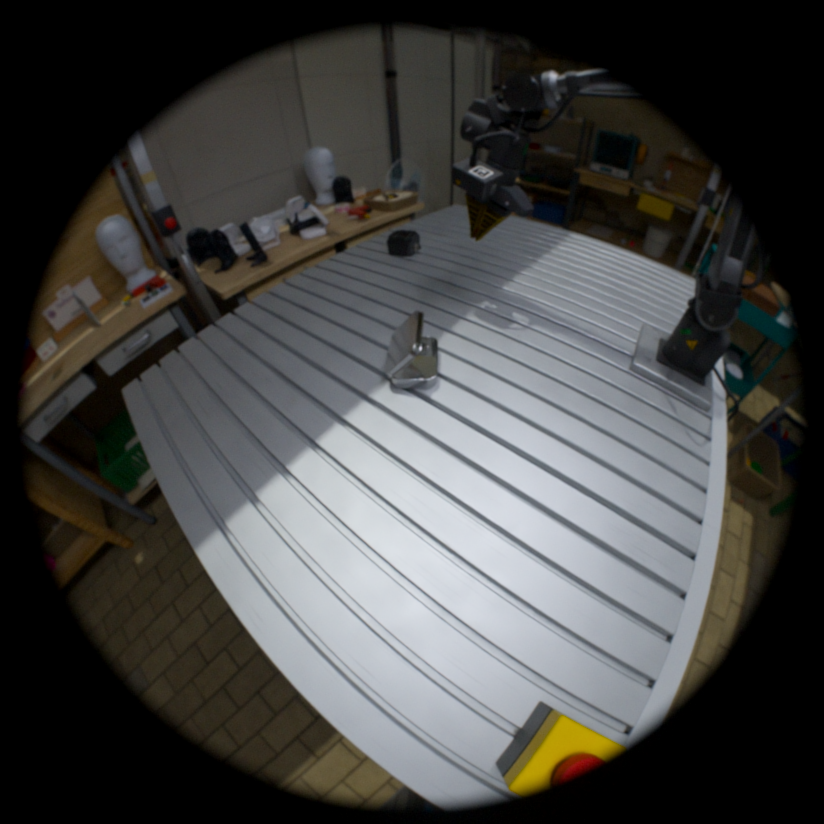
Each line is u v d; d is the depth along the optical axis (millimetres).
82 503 850
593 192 2589
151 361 1237
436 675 219
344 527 310
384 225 1146
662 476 307
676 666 182
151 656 739
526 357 446
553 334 480
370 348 476
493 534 286
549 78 245
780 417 1098
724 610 722
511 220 878
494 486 319
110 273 839
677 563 243
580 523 285
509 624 233
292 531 297
